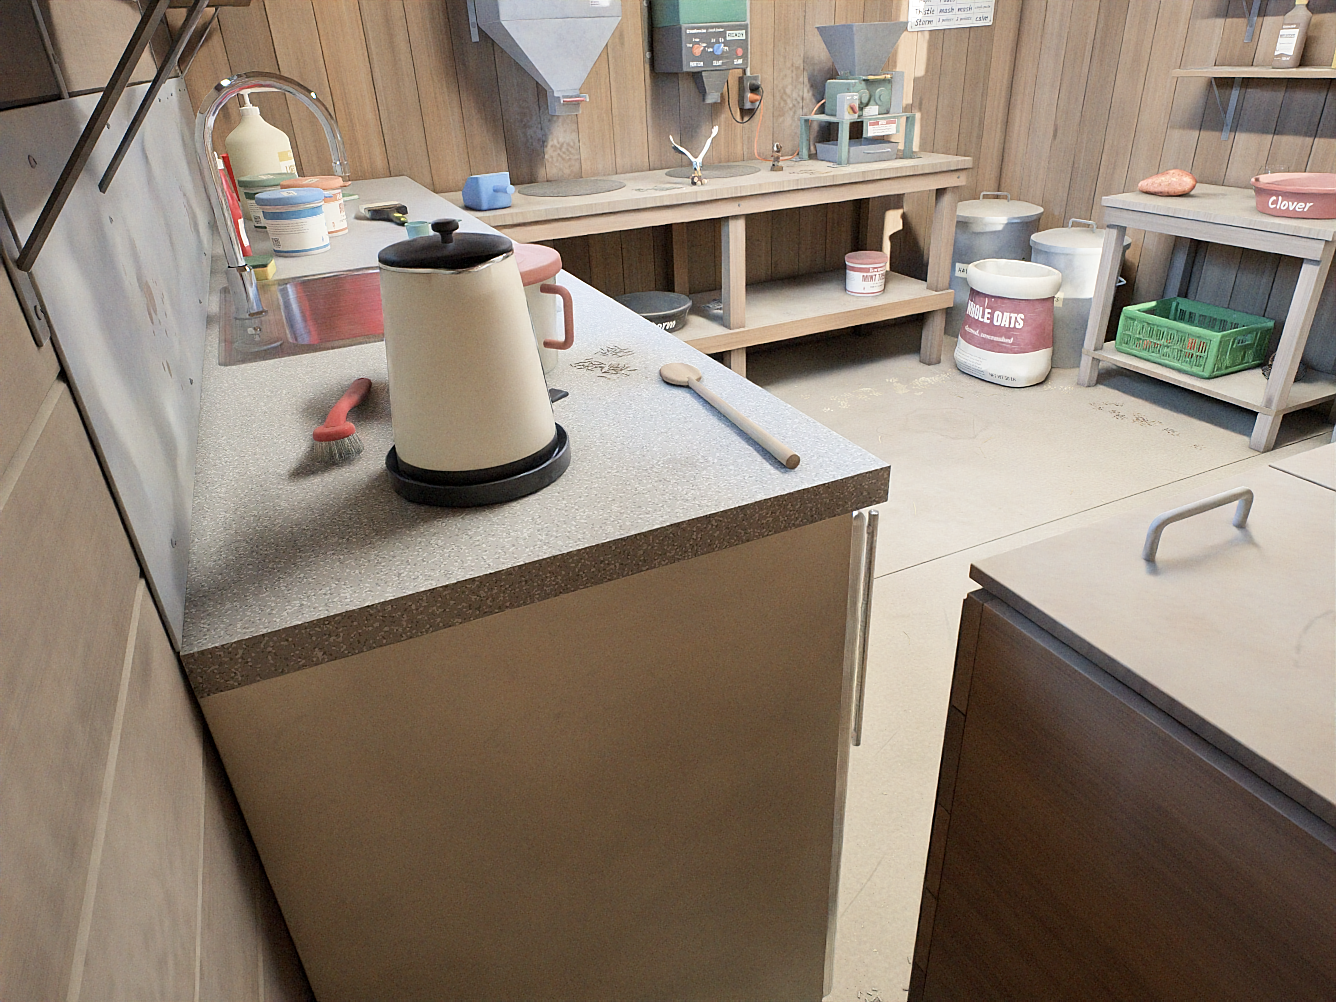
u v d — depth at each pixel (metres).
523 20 2.734
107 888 0.372
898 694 1.877
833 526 0.828
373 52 2.857
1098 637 0.722
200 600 0.670
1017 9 3.823
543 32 2.777
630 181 3.170
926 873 1.017
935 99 3.835
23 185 0.509
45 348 0.485
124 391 0.641
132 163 1.005
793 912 1.076
